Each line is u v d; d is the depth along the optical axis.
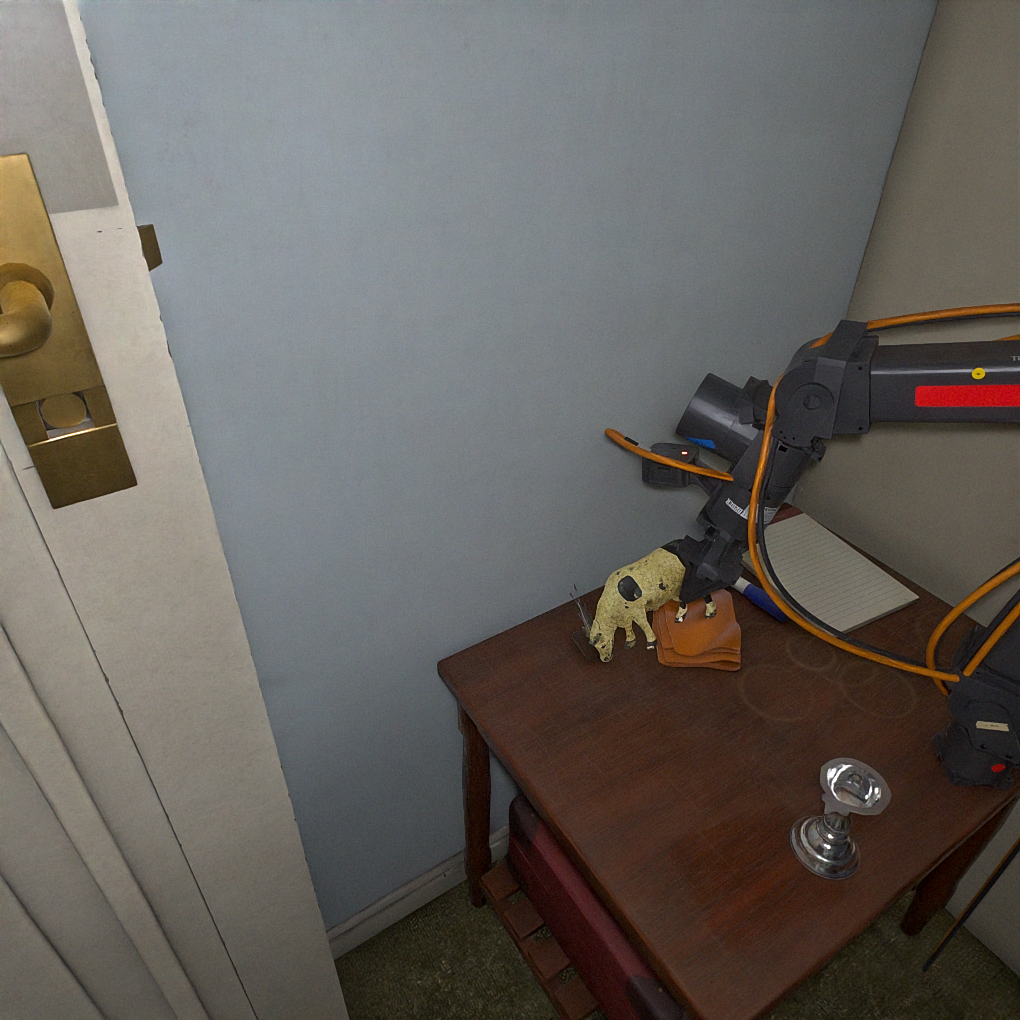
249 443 0.605
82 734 0.475
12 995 0.549
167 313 0.521
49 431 0.380
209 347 0.548
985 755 0.696
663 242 0.738
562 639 0.876
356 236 0.566
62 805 0.482
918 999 1.043
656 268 0.750
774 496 0.670
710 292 0.811
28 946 0.533
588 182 0.655
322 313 0.582
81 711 0.466
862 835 0.684
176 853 0.578
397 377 0.649
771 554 0.991
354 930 1.064
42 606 0.418
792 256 0.856
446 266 0.621
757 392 0.655
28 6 0.291
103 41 0.428
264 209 0.521
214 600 0.478
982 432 0.872
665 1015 0.790
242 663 0.517
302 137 0.511
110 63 0.434
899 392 0.572
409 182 0.567
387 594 0.776
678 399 0.874
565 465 0.825
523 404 0.745
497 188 0.610
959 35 0.767
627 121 0.645
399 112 0.537
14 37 0.293
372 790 0.936
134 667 0.471
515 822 0.973
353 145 0.531
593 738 0.766
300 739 0.816
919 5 0.764
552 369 0.743
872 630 0.892
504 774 1.094
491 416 0.731
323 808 0.901
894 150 0.859
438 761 0.984
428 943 1.096
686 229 0.746
